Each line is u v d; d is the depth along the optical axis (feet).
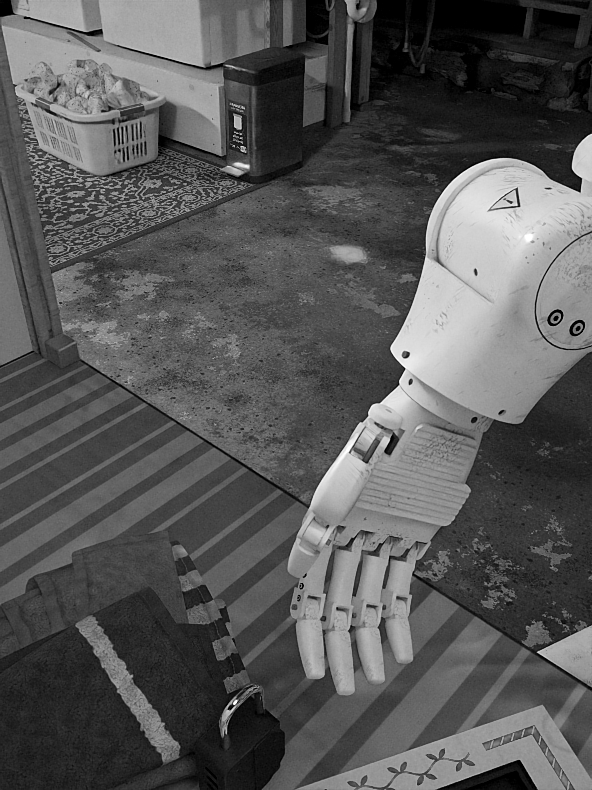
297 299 8.604
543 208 1.164
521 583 5.468
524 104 14.409
